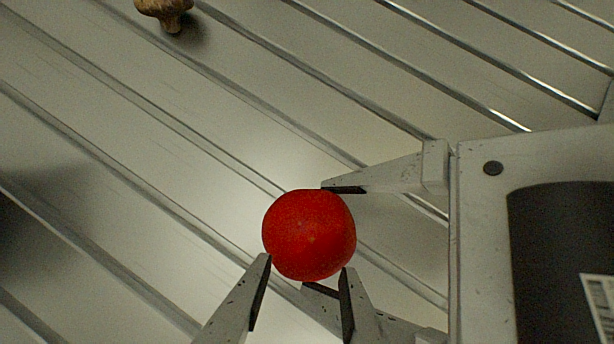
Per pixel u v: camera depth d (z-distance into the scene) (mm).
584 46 226
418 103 204
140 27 217
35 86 194
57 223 176
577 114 208
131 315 157
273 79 204
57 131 189
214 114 194
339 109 200
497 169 82
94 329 154
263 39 216
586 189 58
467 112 204
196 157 185
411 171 117
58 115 189
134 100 207
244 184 181
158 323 156
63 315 155
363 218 178
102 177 178
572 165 71
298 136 192
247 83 202
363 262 170
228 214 175
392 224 178
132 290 161
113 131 187
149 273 163
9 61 199
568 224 58
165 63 204
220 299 161
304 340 157
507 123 207
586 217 57
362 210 180
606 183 57
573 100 212
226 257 168
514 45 223
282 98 200
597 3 240
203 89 199
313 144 192
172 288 161
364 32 220
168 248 168
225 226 173
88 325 154
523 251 66
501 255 74
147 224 171
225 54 209
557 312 55
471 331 73
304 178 184
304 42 215
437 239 176
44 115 201
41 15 211
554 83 215
